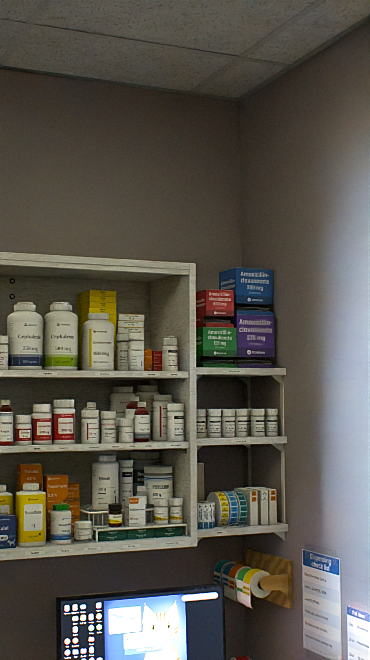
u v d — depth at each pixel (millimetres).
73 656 2574
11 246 2757
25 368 2460
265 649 2855
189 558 2915
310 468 2649
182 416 2628
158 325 2844
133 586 2836
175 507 2606
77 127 2863
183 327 2676
